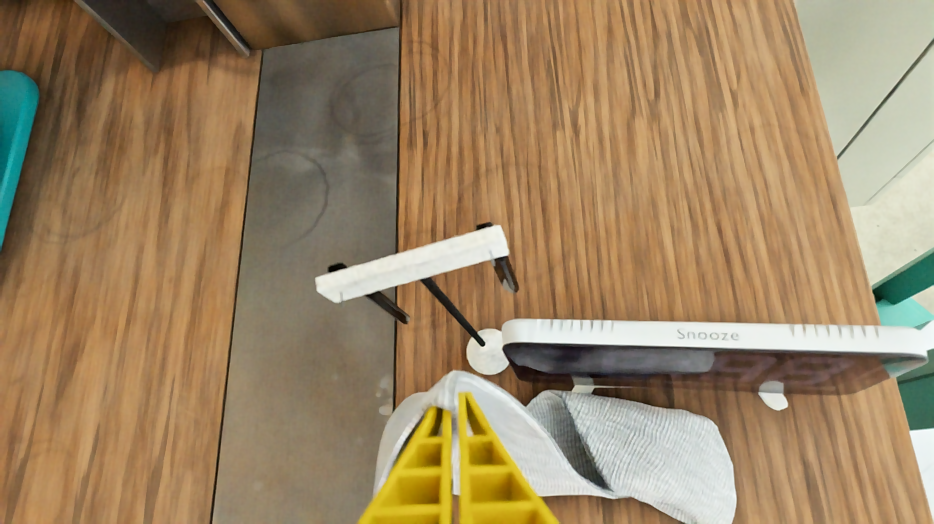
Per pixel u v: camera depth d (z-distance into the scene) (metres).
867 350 0.214
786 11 0.368
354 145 0.399
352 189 0.387
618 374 0.277
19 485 0.367
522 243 0.352
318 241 0.380
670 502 0.274
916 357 0.212
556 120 0.374
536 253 0.348
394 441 0.195
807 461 0.286
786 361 0.231
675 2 0.386
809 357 0.223
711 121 0.353
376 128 0.400
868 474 0.279
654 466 0.277
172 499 0.345
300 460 0.335
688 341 0.228
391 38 0.422
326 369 0.350
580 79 0.381
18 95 0.458
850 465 0.282
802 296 0.311
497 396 0.194
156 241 0.407
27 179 0.450
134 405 0.369
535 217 0.355
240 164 0.415
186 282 0.392
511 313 0.339
